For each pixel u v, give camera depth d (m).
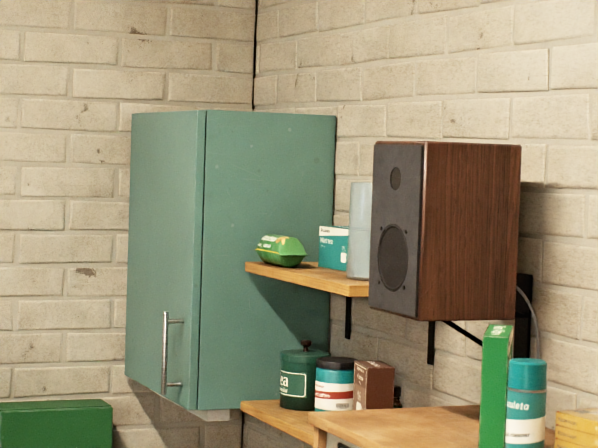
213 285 2.851
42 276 3.201
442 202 2.101
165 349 2.861
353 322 2.861
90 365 3.260
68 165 3.214
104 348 3.267
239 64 3.359
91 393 3.265
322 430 2.235
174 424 3.347
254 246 2.881
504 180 2.140
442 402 2.517
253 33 3.368
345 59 2.905
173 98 3.299
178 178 2.922
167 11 3.286
